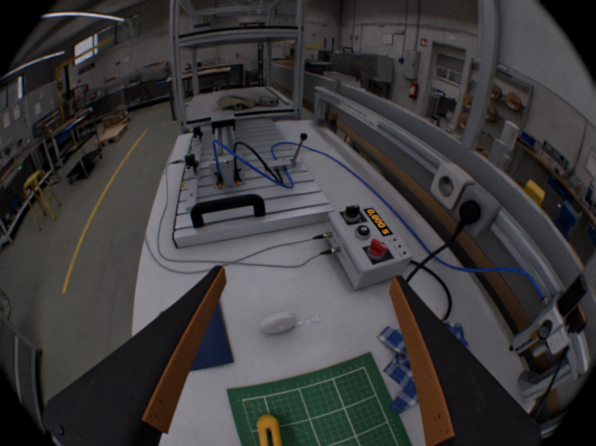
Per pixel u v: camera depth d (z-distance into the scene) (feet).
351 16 16.606
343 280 1.341
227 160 1.663
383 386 0.856
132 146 9.887
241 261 1.412
